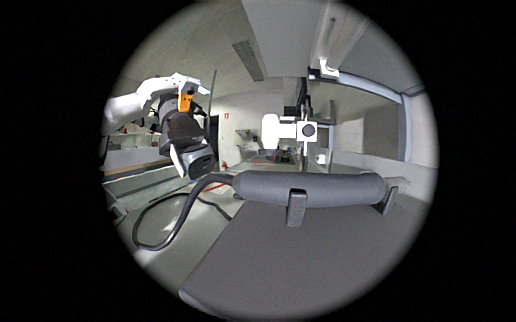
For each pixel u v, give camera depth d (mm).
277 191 64
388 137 147
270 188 66
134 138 952
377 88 91
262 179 70
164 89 122
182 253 79
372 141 212
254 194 68
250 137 2665
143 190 1108
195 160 120
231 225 57
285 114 714
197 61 1031
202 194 290
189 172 132
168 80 132
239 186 71
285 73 143
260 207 82
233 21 488
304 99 300
